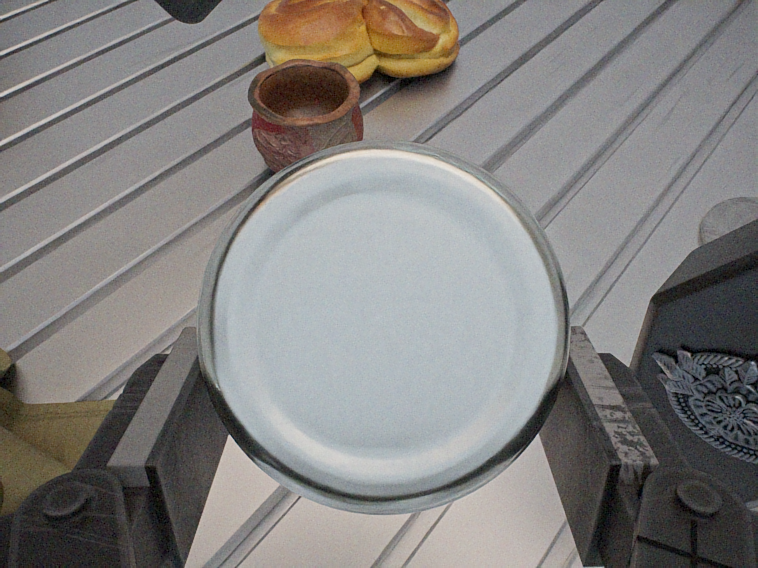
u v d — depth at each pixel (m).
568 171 0.376
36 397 0.271
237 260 0.090
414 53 0.410
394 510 0.089
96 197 0.352
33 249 0.327
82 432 0.257
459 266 0.091
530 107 0.417
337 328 0.091
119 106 0.408
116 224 0.339
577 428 0.090
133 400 0.094
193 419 0.091
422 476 0.088
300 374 0.090
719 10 0.510
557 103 0.433
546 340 0.089
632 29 0.489
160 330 0.295
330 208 0.092
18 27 0.470
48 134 0.388
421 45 0.407
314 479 0.088
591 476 0.084
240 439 0.089
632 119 0.426
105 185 0.359
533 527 0.240
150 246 0.329
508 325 0.091
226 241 0.091
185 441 0.087
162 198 0.353
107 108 0.406
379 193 0.092
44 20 0.477
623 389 0.097
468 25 0.485
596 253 0.333
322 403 0.090
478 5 0.507
